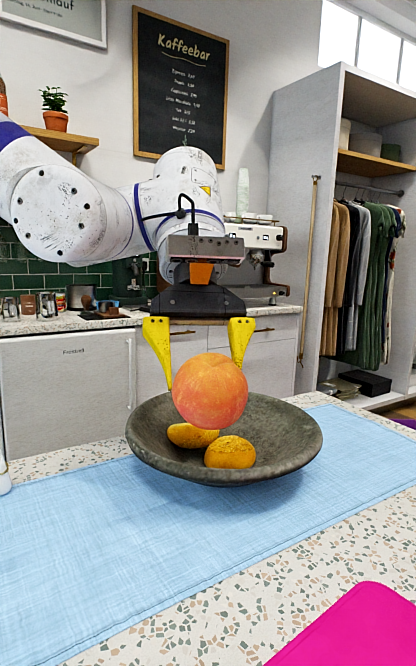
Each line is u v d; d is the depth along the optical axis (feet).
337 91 7.352
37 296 5.364
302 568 1.310
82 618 1.106
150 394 6.285
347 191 10.478
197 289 1.666
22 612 1.119
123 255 1.956
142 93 7.184
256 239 7.217
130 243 1.858
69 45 6.489
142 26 6.964
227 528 1.482
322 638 1.069
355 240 8.423
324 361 11.304
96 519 1.504
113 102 7.018
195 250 1.473
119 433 5.979
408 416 10.387
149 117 7.334
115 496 1.647
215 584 1.237
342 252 8.274
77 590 1.196
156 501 1.624
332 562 1.339
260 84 8.530
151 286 8.058
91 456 1.969
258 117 8.662
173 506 1.593
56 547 1.359
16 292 6.749
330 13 9.782
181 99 7.592
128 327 5.952
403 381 10.616
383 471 1.904
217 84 7.926
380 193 9.708
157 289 7.868
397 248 10.427
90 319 5.577
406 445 2.171
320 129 7.752
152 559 1.323
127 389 5.909
